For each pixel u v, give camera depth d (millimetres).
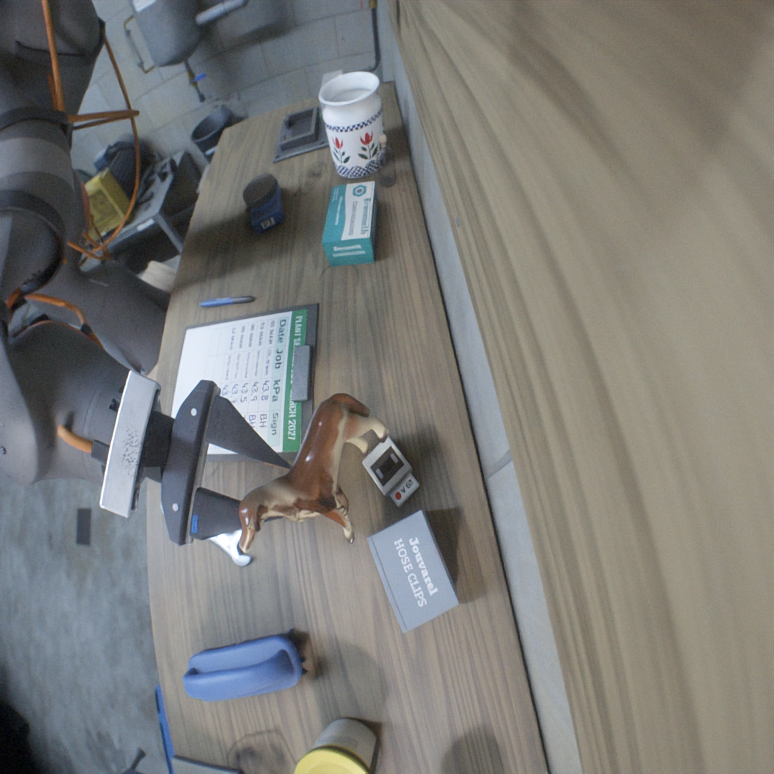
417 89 360
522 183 130
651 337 70
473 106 170
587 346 103
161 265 704
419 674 310
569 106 83
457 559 376
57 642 566
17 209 95
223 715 244
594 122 74
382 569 293
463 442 441
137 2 571
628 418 84
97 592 797
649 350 72
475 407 417
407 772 247
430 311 523
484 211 191
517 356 177
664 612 67
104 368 175
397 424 447
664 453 69
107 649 687
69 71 143
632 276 74
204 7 916
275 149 696
